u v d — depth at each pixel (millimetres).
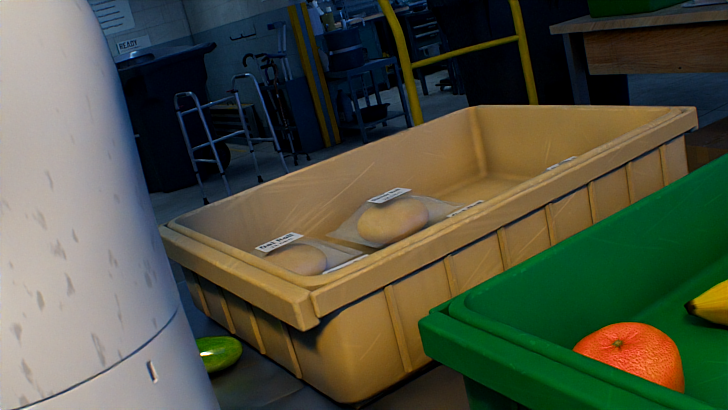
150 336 170
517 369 312
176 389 177
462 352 348
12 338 148
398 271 455
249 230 718
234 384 545
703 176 479
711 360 396
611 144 563
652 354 345
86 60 160
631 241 448
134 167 173
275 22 5732
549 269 414
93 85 160
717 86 4780
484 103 3178
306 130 5873
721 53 1949
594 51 2355
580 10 2937
